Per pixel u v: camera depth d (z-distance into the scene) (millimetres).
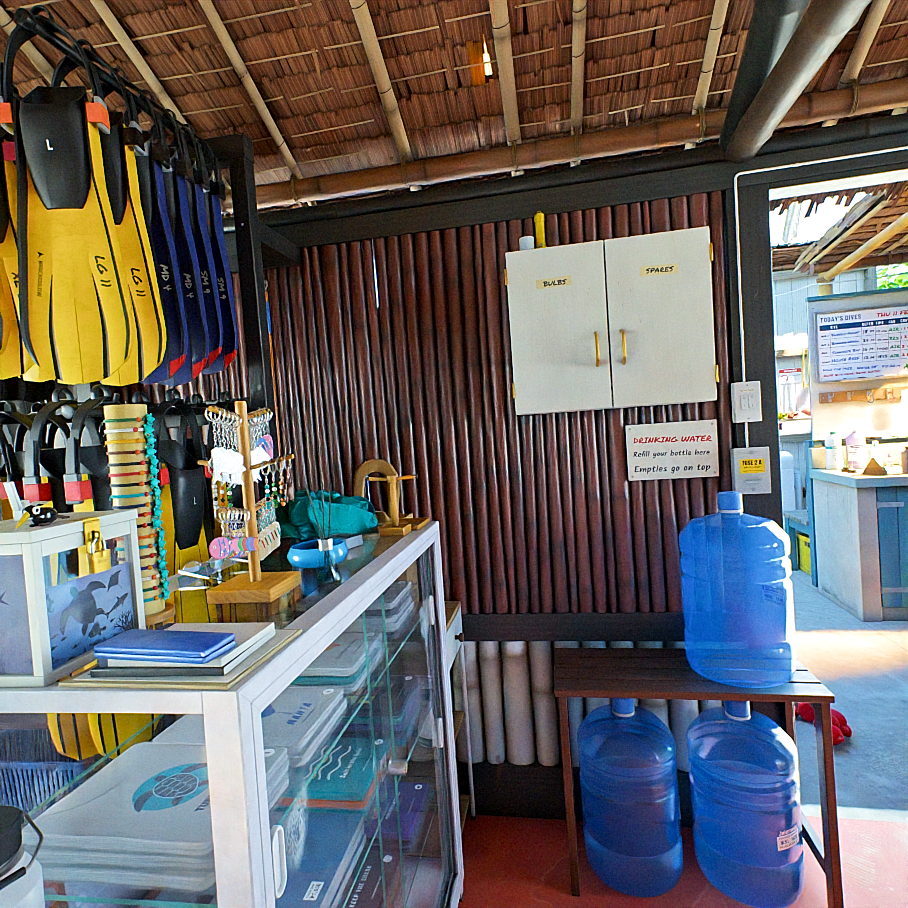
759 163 1664
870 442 3981
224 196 1565
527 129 1837
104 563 710
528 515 1844
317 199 1984
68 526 678
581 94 1706
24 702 634
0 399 2064
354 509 1427
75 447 1073
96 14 1565
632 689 1523
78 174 1137
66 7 1546
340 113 1792
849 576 3472
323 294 1938
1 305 1190
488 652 1892
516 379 1636
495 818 1899
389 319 1894
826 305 3776
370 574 1030
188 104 1776
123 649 635
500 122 1809
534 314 1617
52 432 1470
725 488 1736
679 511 1766
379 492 1931
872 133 1625
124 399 2079
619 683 1561
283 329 1960
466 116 1802
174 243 1422
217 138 1603
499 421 1843
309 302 1933
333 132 1851
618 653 1756
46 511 678
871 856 1657
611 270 1575
